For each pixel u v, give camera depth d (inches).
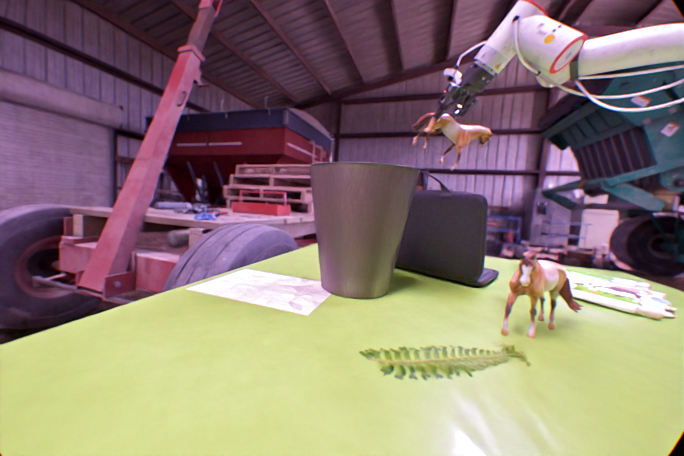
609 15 316.04
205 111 354.03
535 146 353.84
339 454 8.75
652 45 22.38
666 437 10.30
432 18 304.04
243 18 271.85
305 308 20.45
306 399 11.04
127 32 261.53
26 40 202.62
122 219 56.24
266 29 290.19
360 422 10.06
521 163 360.06
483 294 26.86
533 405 11.67
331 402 10.96
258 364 13.15
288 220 78.30
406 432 9.77
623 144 146.52
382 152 422.22
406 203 23.25
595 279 33.21
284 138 190.61
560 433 10.31
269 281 26.60
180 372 12.22
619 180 132.47
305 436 9.32
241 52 320.32
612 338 18.95
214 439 9.01
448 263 29.68
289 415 10.17
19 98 187.27
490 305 23.78
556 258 241.00
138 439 8.89
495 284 30.97
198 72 70.85
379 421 10.17
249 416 10.01
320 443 9.09
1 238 58.98
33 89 191.29
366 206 22.06
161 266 54.31
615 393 12.95
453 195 27.94
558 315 22.54
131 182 59.05
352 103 434.75
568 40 22.85
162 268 54.24
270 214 84.75
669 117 131.30
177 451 8.55
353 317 19.40
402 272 33.90
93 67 241.65
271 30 292.78
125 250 55.35
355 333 16.99
